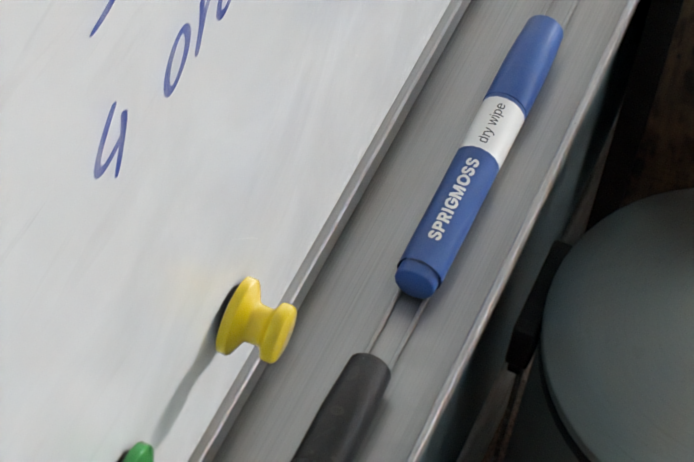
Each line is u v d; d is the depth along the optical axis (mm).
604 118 1771
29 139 367
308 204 622
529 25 726
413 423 626
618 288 1338
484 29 744
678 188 1681
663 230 1373
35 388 425
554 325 1335
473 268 668
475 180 674
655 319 1314
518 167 699
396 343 647
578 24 747
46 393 434
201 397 580
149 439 539
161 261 484
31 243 389
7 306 389
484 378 1597
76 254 418
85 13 371
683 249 1356
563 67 732
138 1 397
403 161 700
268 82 519
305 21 532
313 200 627
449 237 658
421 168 698
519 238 669
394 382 636
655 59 1580
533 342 1365
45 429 443
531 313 1371
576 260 1370
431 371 640
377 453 618
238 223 544
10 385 408
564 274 1366
